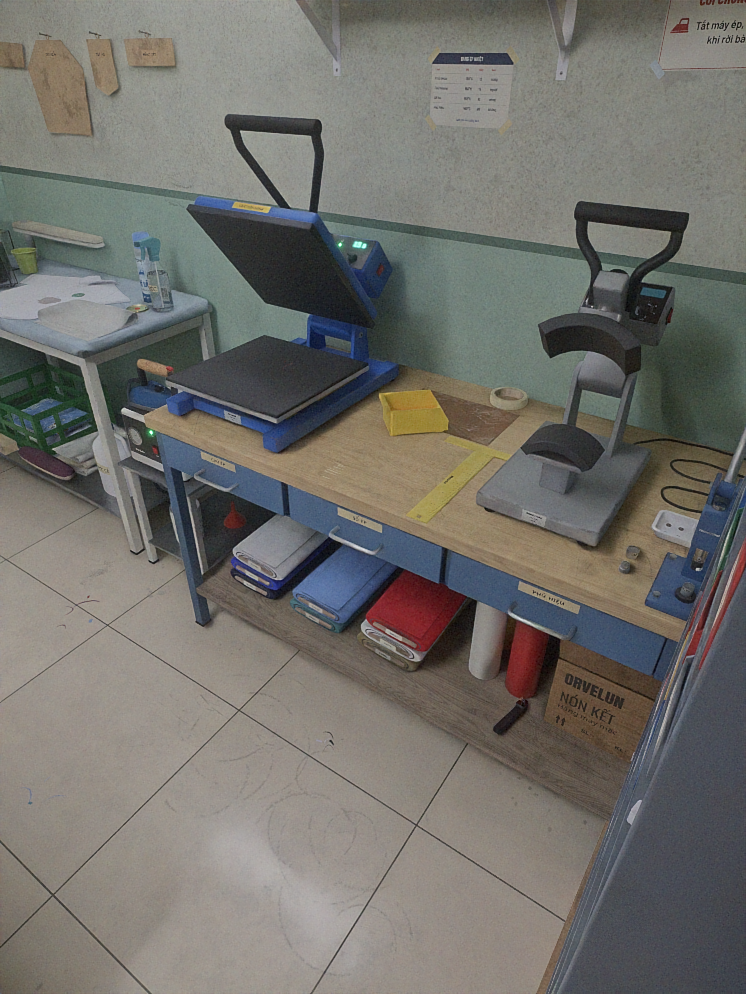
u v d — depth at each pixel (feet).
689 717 0.767
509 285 5.523
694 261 4.650
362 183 5.855
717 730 0.753
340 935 4.518
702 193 4.428
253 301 7.335
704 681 0.731
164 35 6.308
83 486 8.238
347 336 5.974
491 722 5.315
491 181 5.195
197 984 4.276
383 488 4.616
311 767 5.587
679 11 4.040
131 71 6.755
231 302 7.544
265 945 4.465
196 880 4.816
